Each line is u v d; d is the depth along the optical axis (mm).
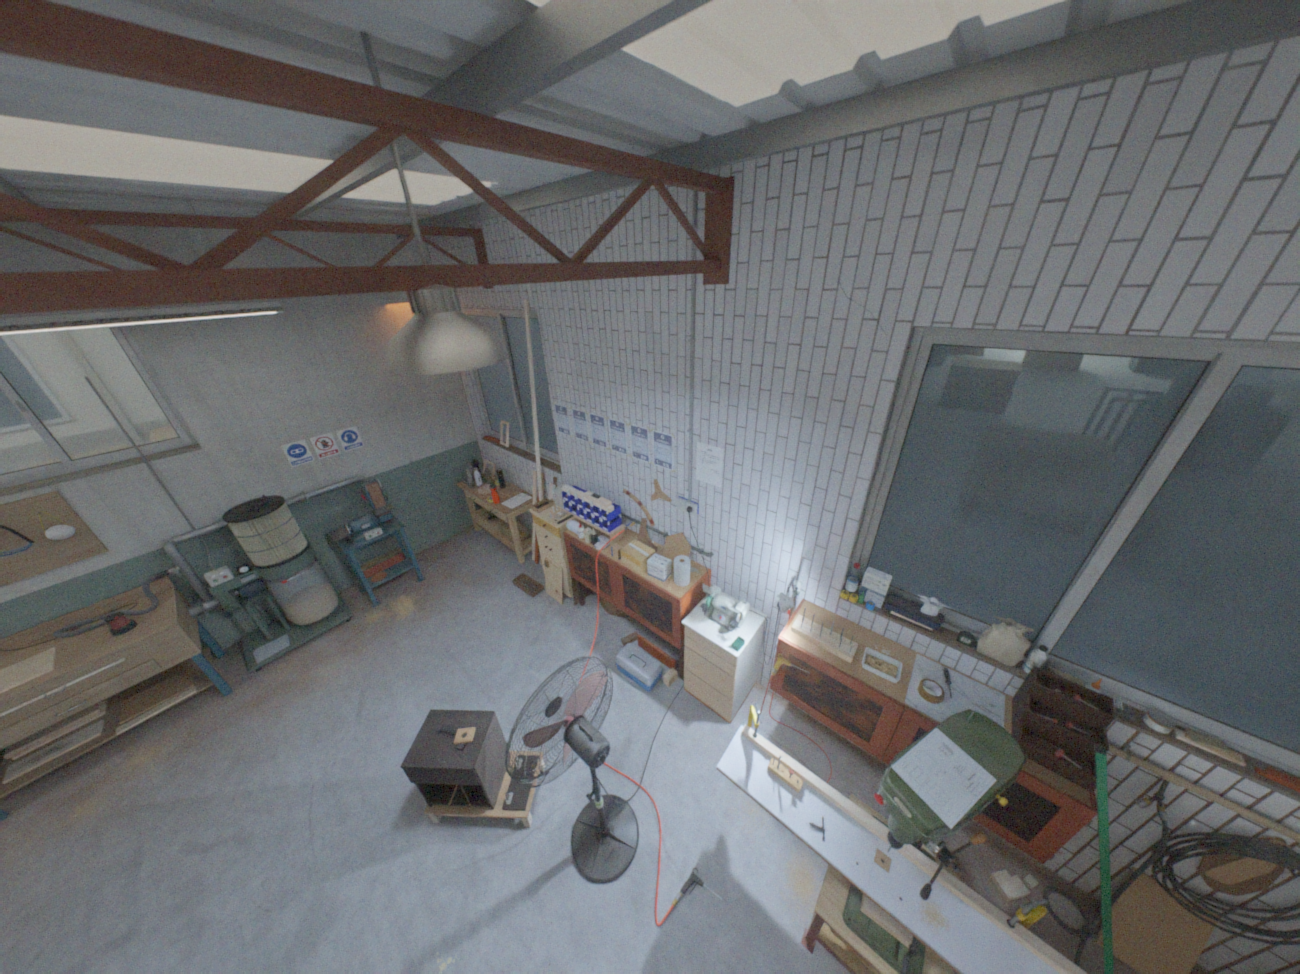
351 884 2218
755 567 2731
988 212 1379
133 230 2703
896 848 1611
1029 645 1824
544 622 3840
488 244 3357
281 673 3453
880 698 1977
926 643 2120
